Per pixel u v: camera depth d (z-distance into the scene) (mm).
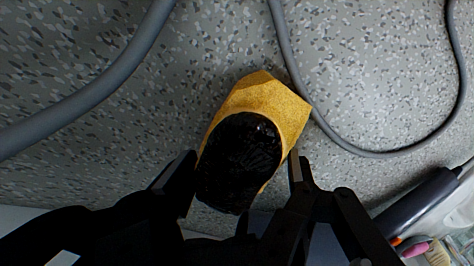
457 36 101
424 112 141
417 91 122
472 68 131
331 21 60
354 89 96
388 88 109
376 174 164
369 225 69
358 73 90
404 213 181
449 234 548
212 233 79
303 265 56
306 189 66
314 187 72
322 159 118
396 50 91
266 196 105
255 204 102
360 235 62
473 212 742
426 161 194
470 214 740
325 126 97
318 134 103
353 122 113
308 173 84
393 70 101
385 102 115
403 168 180
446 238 531
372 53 85
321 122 94
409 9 73
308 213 58
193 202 55
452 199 300
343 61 80
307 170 85
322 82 82
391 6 68
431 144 177
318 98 87
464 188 295
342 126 110
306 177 81
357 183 158
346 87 93
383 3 64
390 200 211
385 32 79
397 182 192
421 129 154
